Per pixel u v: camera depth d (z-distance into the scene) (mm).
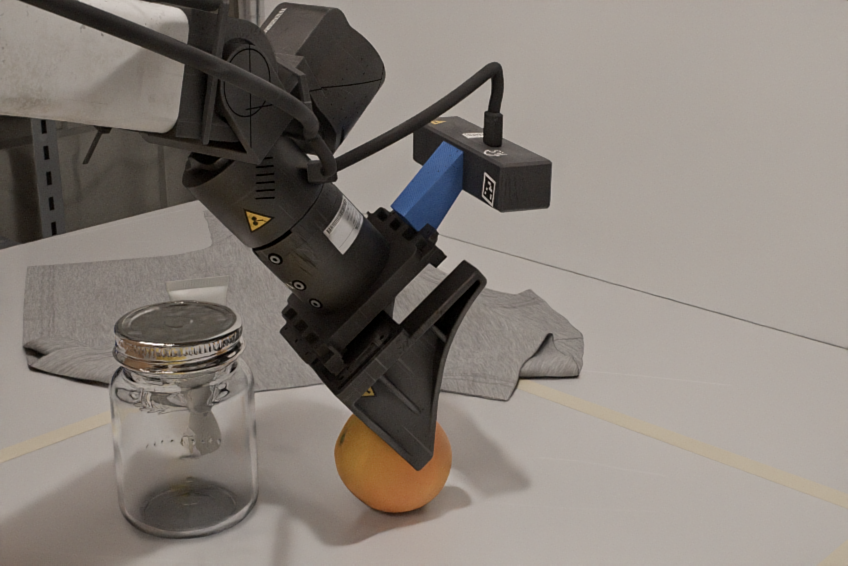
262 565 723
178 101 588
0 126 2276
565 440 867
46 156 1896
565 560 728
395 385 713
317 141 644
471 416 901
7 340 1028
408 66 1258
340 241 688
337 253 688
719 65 1029
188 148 657
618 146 1114
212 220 1322
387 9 1259
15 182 2323
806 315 1031
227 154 641
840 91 966
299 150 682
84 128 2404
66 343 980
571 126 1142
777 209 1025
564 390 942
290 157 671
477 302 1050
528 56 1156
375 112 1305
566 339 1026
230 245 1208
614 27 1087
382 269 705
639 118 1092
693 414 905
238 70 487
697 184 1069
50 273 1170
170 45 460
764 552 737
